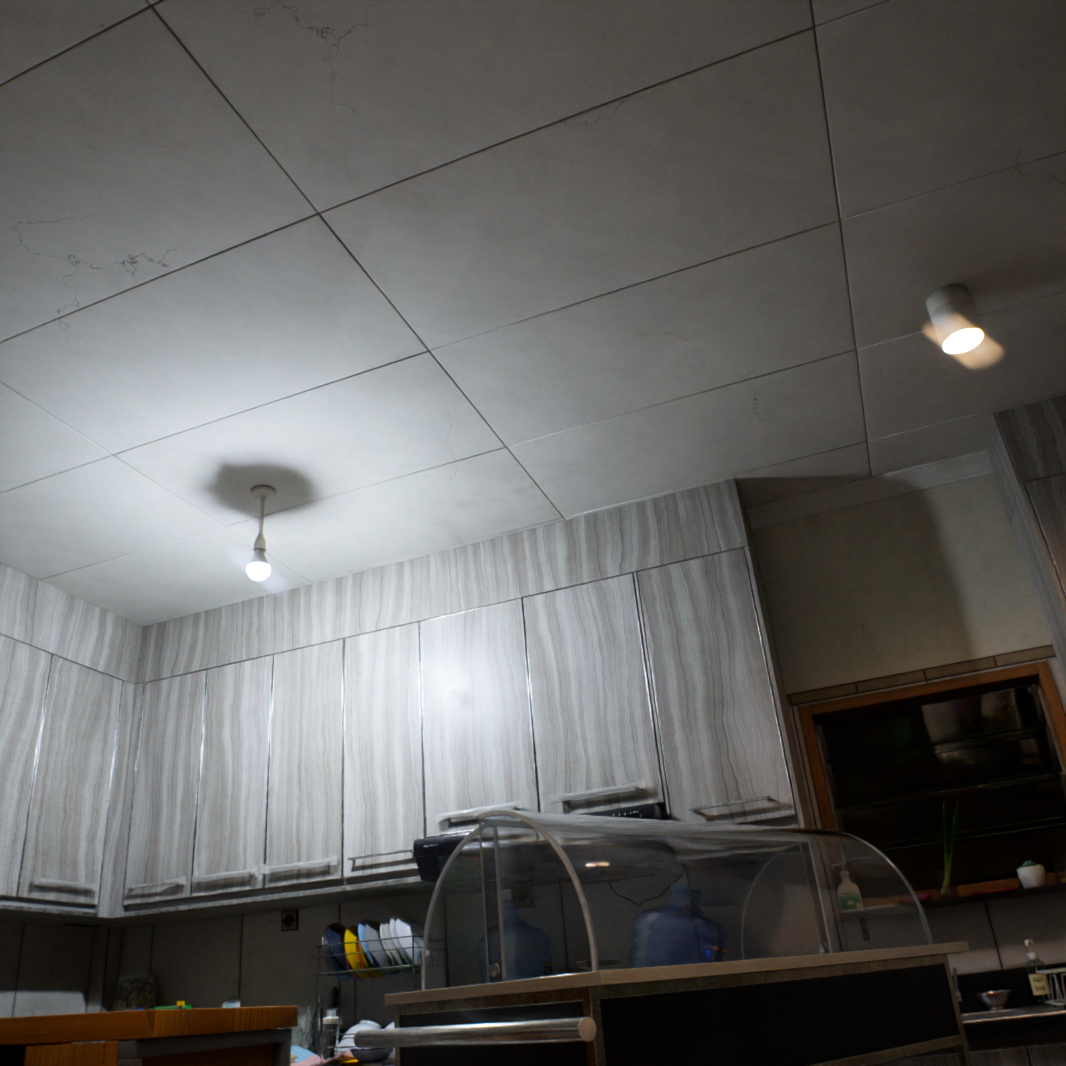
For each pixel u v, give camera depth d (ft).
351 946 11.601
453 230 7.798
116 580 13.208
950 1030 6.136
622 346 9.373
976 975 9.690
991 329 9.553
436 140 6.968
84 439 10.056
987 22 6.371
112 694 13.790
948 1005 6.233
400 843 11.601
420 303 8.572
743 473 11.866
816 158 7.386
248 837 12.447
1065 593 9.895
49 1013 12.684
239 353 8.995
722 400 10.366
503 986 4.936
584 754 11.189
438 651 12.521
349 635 13.181
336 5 5.945
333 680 12.960
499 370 9.569
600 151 7.177
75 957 13.338
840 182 7.628
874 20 6.313
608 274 8.422
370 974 11.514
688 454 11.347
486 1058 5.011
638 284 8.573
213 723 13.434
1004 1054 7.781
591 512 12.490
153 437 10.136
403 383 9.636
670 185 7.536
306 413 9.971
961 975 9.741
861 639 11.649
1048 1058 7.651
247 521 11.975
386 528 12.445
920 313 9.243
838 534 12.310
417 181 7.302
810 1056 5.243
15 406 9.431
